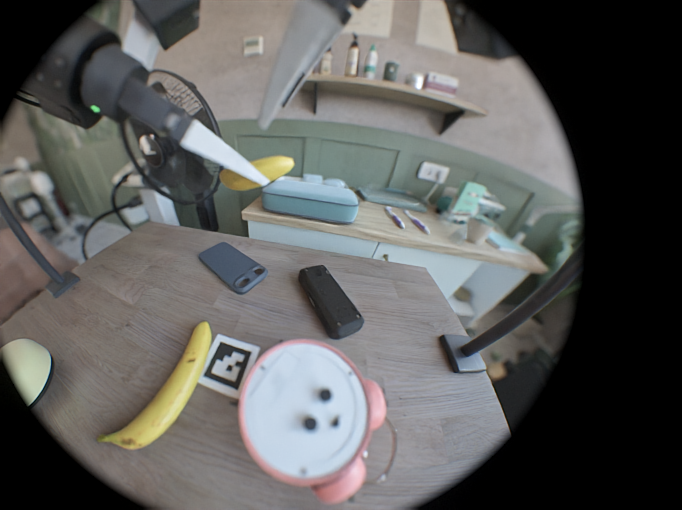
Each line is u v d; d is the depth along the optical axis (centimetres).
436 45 36.4
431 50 38.3
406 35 38.1
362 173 76.0
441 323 21.6
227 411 13.0
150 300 23.4
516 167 48.3
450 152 57.4
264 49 53.6
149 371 15.0
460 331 19.9
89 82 6.7
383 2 32.5
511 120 39.4
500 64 29.6
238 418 12.6
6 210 11.7
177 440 10.0
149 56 8.7
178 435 10.4
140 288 25.1
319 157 77.0
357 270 32.7
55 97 6.1
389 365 17.2
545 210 35.8
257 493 7.3
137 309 21.6
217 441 10.6
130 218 90.7
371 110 59.3
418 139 59.3
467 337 17.9
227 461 9.3
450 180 64.6
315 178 83.2
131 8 41.7
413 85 41.1
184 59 59.8
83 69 6.2
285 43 6.8
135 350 16.6
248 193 98.3
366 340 20.3
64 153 127.0
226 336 20.2
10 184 86.7
